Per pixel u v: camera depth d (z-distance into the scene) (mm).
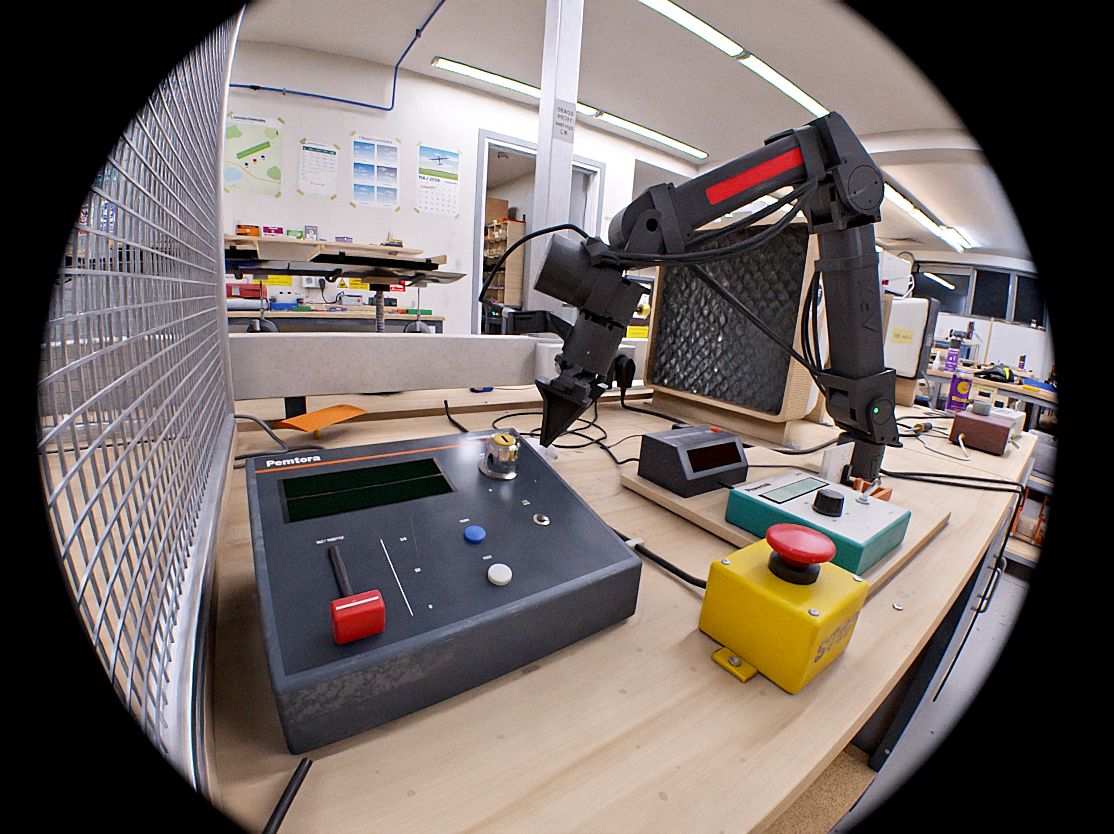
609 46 2130
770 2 1567
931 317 1120
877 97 2168
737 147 3368
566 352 494
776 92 2387
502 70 2464
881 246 6405
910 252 6305
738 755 191
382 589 217
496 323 4611
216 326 503
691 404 866
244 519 370
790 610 224
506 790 172
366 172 2516
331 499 265
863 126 2595
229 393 540
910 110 2193
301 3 1697
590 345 476
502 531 274
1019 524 1882
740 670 241
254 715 190
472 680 219
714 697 226
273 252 2364
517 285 4435
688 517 426
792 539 247
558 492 323
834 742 195
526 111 2941
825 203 473
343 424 669
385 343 681
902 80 1886
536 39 2110
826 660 238
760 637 240
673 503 441
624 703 221
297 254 2435
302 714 169
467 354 759
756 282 722
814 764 183
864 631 278
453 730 199
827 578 251
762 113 2699
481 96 2752
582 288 453
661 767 185
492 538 267
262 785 157
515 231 4280
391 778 172
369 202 2571
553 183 769
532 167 4436
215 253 496
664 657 255
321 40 2080
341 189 2470
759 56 2033
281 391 616
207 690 184
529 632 234
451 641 205
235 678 210
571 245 448
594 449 633
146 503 169
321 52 2198
